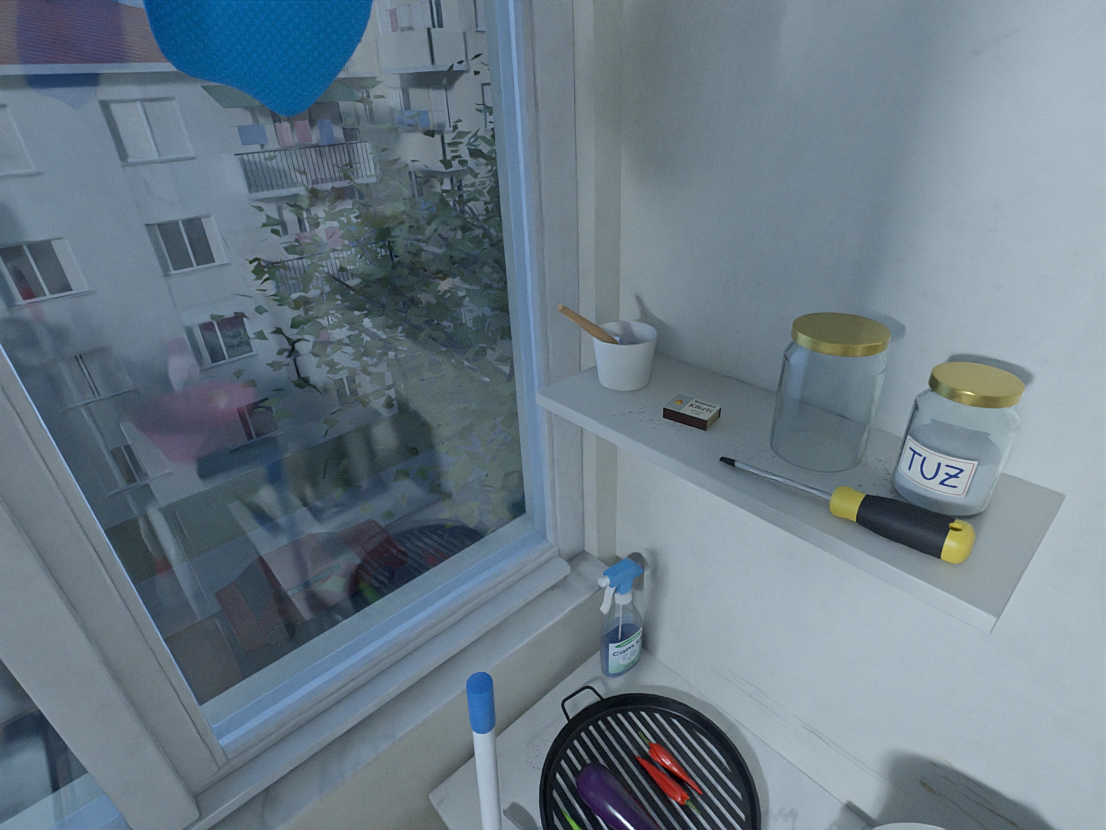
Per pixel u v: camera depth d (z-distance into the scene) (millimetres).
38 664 497
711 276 718
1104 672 554
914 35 487
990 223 495
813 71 553
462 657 878
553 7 648
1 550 452
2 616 468
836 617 765
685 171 692
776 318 674
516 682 1013
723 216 677
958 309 535
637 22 669
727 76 615
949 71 479
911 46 491
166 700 621
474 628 882
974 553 466
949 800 737
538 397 735
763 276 667
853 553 478
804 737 892
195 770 675
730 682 977
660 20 647
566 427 914
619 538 1065
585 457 966
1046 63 435
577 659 1131
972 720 674
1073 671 574
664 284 777
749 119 614
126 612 563
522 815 883
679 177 701
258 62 236
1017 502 518
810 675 837
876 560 465
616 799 848
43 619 488
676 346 800
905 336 577
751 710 963
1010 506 513
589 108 701
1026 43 439
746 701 964
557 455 923
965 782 711
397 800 901
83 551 520
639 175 743
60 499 495
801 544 764
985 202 492
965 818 729
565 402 709
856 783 846
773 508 524
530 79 666
